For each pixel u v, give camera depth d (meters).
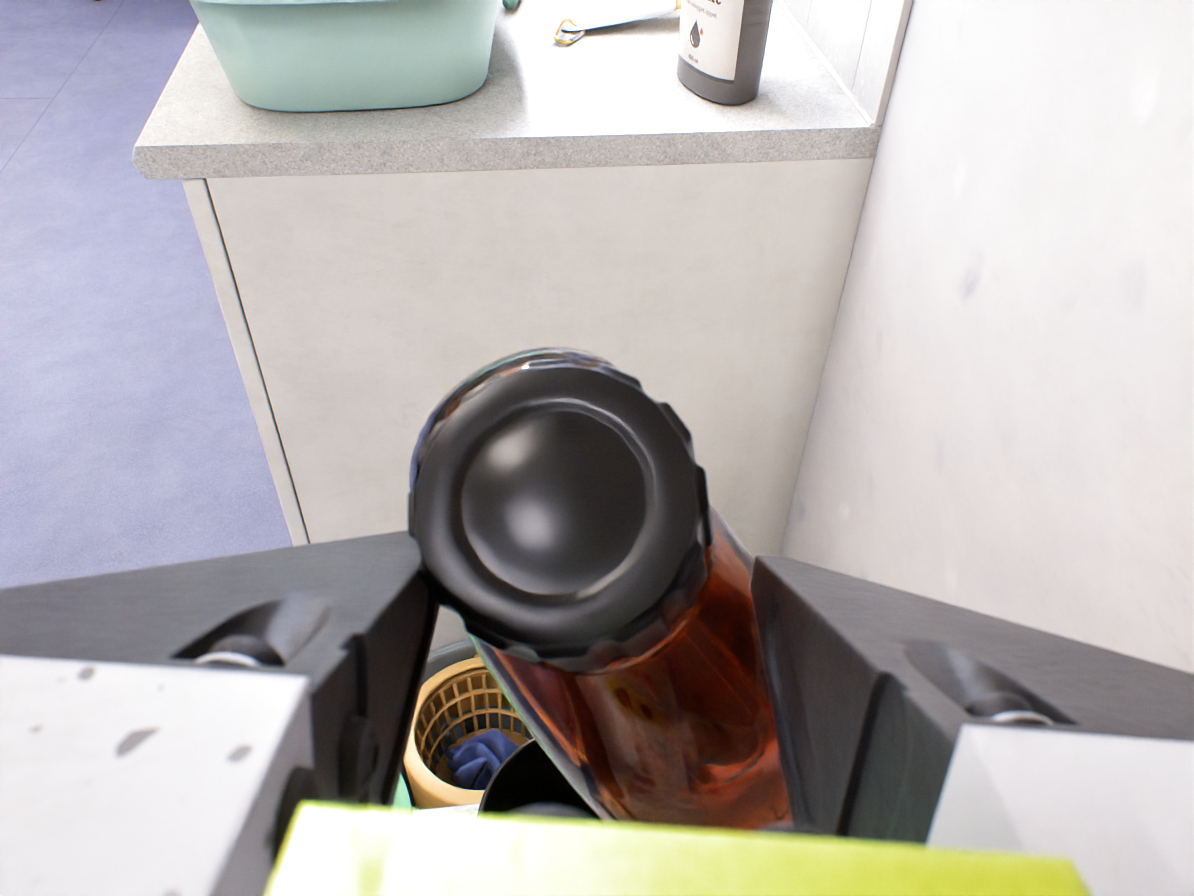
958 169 0.675
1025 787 0.054
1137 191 0.491
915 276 0.753
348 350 0.890
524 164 0.783
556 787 0.409
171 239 2.307
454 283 0.854
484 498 0.096
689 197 0.822
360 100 0.782
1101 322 0.526
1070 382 0.558
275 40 0.728
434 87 0.787
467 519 0.097
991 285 0.639
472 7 0.747
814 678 0.091
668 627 0.104
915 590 0.789
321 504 1.025
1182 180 0.459
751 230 0.852
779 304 0.913
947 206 0.694
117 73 3.010
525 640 0.092
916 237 0.747
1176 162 0.463
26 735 0.051
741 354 0.951
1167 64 0.465
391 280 0.844
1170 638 0.487
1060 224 0.558
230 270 0.821
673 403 0.985
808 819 0.093
